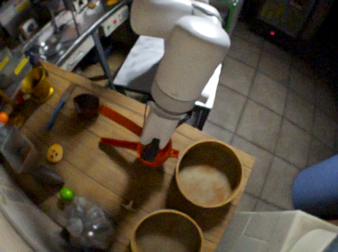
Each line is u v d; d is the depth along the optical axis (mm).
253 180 1427
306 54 1997
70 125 595
